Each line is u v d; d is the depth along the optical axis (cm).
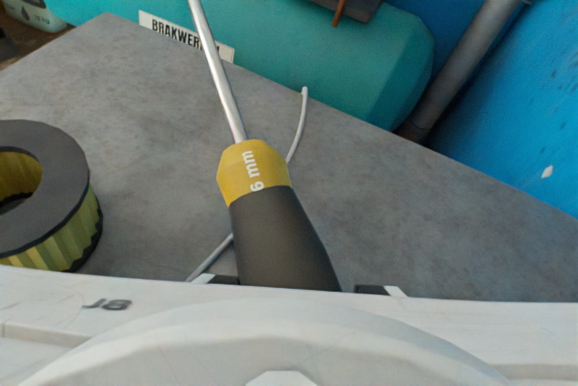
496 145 88.9
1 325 5.4
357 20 103.2
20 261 20.2
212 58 15.1
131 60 39.5
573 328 6.5
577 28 72.7
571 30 75.0
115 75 37.6
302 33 108.3
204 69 41.2
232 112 14.4
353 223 32.4
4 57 158.6
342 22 107.5
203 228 28.9
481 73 136.0
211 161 33.3
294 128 38.5
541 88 77.9
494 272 32.5
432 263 31.6
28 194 26.9
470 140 110.4
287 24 108.6
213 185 31.7
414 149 40.6
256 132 36.9
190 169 32.2
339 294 8.3
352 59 107.2
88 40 40.2
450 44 139.9
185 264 26.8
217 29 113.3
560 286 33.1
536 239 36.2
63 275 8.5
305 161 35.9
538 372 5.0
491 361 5.1
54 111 32.9
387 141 40.4
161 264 26.5
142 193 29.7
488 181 40.0
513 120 85.8
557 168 58.0
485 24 118.2
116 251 26.3
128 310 6.5
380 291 12.4
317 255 12.0
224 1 110.3
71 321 5.8
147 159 31.9
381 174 37.0
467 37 124.9
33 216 20.3
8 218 19.8
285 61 111.8
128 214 28.3
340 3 98.7
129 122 34.0
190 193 30.7
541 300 31.7
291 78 114.1
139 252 26.6
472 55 127.1
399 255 31.4
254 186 12.5
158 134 33.9
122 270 25.6
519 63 99.4
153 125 34.5
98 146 31.6
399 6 137.3
